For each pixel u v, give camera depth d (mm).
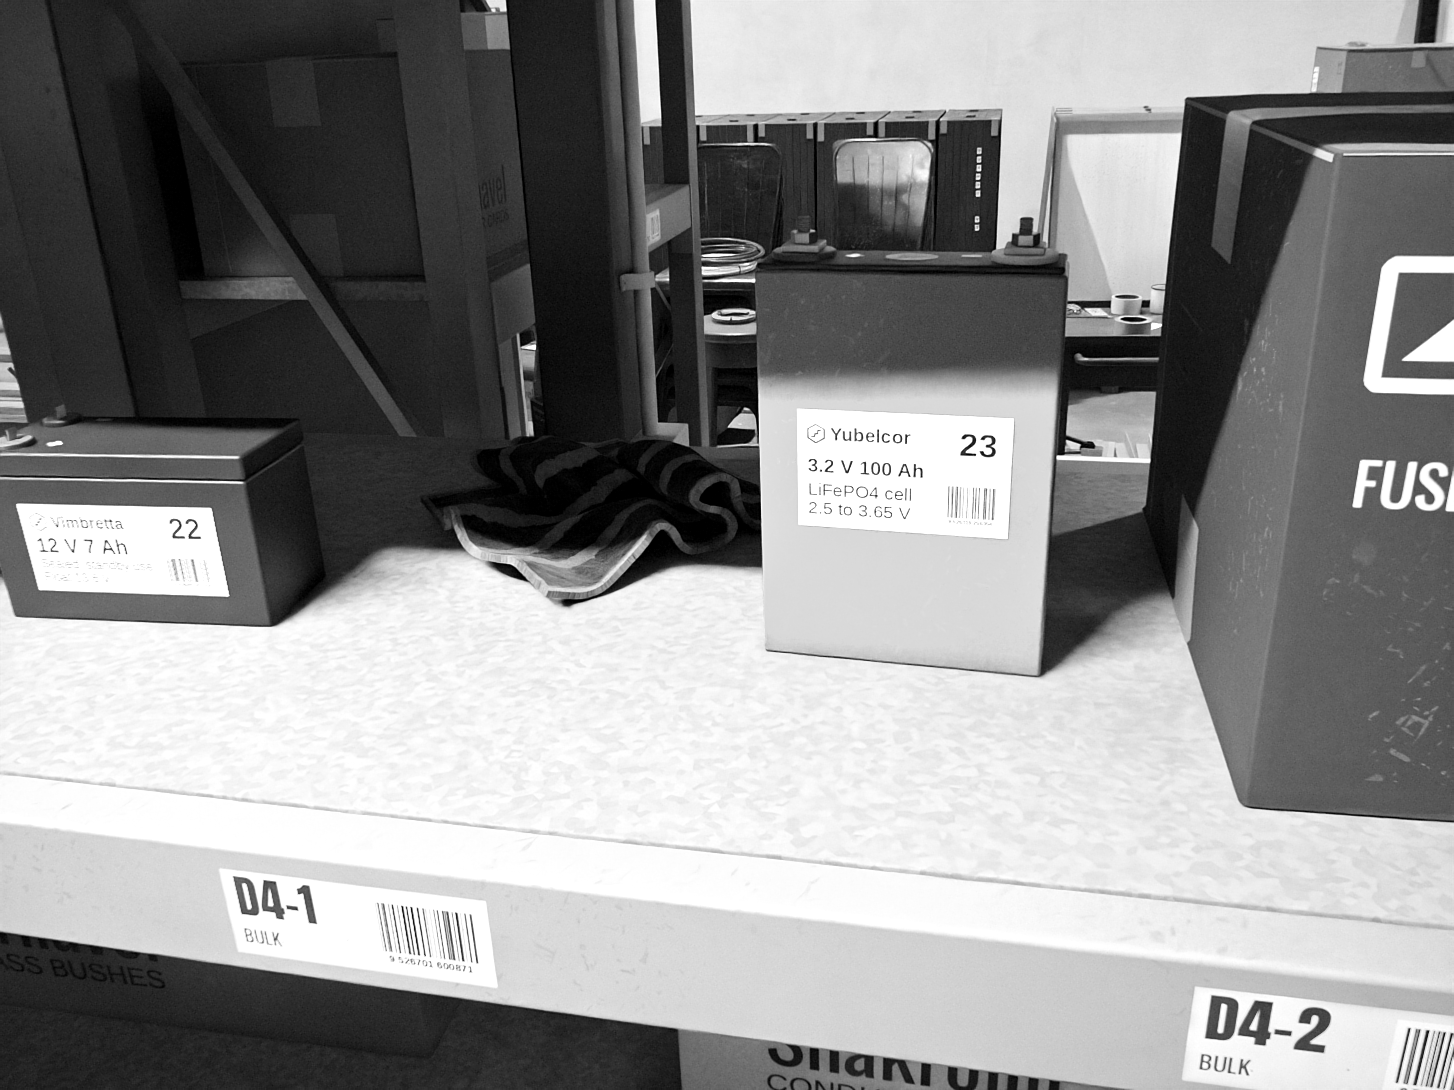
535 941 457
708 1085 831
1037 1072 430
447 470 874
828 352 538
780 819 475
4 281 1209
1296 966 394
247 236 1210
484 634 632
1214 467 540
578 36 1052
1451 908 414
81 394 1239
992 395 526
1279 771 462
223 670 605
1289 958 397
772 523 576
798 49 6771
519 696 571
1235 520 499
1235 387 504
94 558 646
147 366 1210
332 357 1708
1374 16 6124
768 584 588
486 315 1151
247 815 491
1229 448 512
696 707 556
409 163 1150
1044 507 538
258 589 639
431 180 1076
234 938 492
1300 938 405
